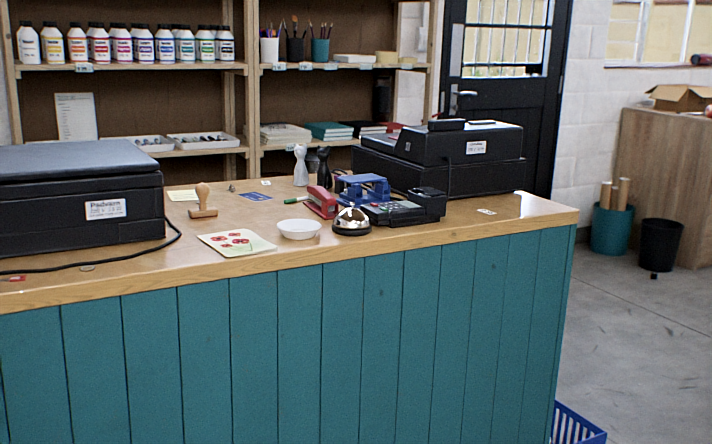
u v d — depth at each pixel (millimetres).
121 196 1282
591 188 4464
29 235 1221
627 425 2473
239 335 1302
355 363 1458
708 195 3948
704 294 3732
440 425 1635
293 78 3230
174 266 1205
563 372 2840
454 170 1684
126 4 2789
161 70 2926
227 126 3093
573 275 3959
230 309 1279
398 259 1440
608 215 4251
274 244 1338
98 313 1158
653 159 4238
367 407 1507
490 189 1758
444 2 3551
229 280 1262
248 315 1300
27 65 2367
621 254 4326
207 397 1304
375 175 1672
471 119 3843
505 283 1615
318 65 2899
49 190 1217
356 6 3288
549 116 4115
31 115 2728
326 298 1377
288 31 3156
